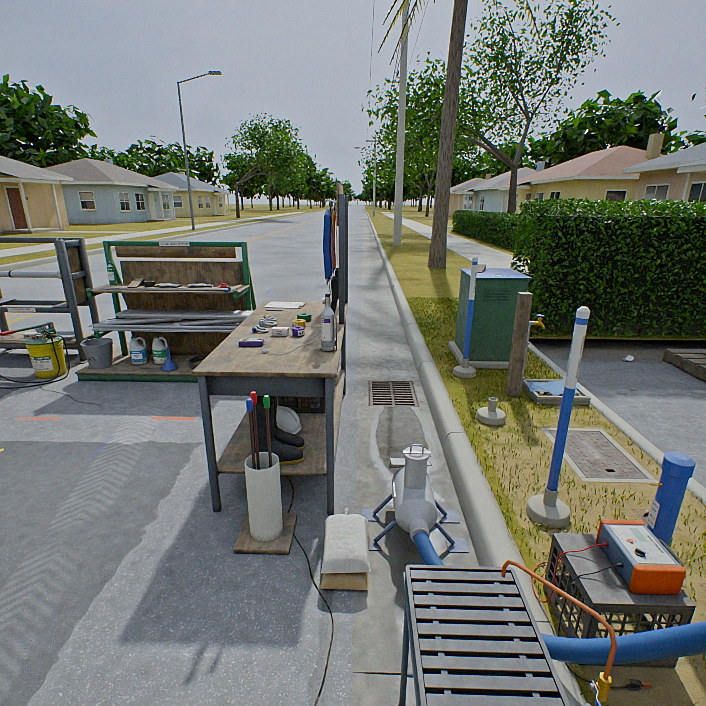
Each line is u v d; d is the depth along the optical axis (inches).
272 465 90.64
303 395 92.04
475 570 53.34
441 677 41.16
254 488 85.54
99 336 169.53
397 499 88.52
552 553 69.74
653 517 72.67
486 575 52.48
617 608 57.48
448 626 46.13
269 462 86.94
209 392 92.43
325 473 97.33
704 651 45.72
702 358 184.70
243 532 91.89
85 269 193.26
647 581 57.80
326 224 116.89
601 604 57.34
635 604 57.20
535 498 91.63
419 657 42.84
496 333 167.64
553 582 69.45
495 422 126.58
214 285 175.85
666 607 57.20
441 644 44.24
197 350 189.88
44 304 199.11
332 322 98.24
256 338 105.07
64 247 178.46
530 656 44.13
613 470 106.26
